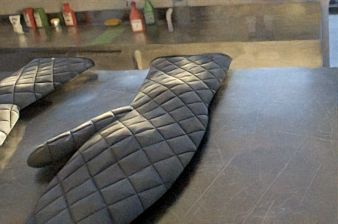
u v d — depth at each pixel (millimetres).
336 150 341
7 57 2357
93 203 259
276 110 420
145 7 2576
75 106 461
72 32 2550
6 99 441
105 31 2515
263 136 371
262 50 2146
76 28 2649
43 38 2452
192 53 2226
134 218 264
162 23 2617
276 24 2395
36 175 331
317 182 301
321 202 280
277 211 274
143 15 2744
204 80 464
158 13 2725
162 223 269
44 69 536
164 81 460
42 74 514
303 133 372
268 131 379
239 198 289
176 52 2236
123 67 2282
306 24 2349
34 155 333
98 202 261
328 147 346
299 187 297
